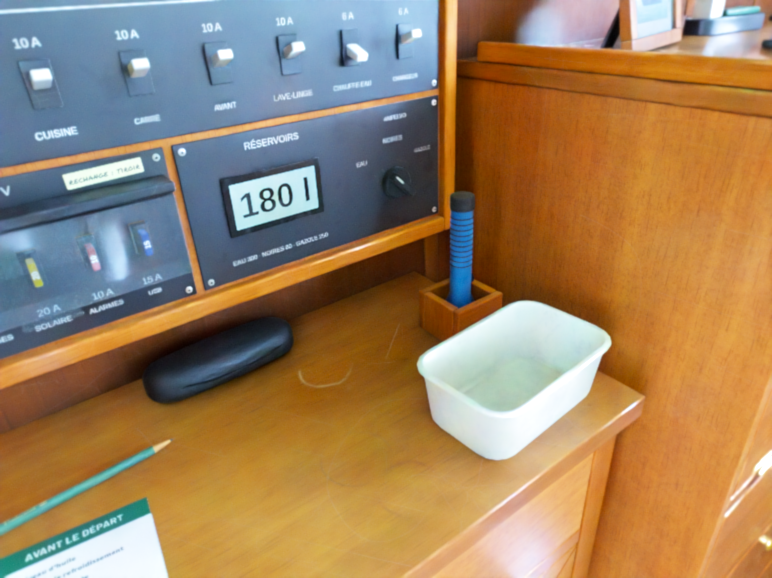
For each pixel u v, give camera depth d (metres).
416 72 0.566
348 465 0.466
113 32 0.395
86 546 0.407
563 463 0.467
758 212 0.461
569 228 0.623
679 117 0.488
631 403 0.518
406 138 0.589
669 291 0.549
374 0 0.509
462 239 0.574
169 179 0.437
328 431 0.503
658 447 0.621
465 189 0.741
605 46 0.701
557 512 0.551
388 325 0.654
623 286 0.590
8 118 0.377
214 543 0.406
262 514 0.427
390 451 0.478
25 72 0.371
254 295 0.538
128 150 0.432
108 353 0.554
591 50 0.530
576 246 0.623
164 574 0.385
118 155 0.427
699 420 0.569
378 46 0.529
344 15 0.496
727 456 0.556
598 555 0.763
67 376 0.538
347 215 0.579
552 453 0.468
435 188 0.642
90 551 0.403
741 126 0.451
